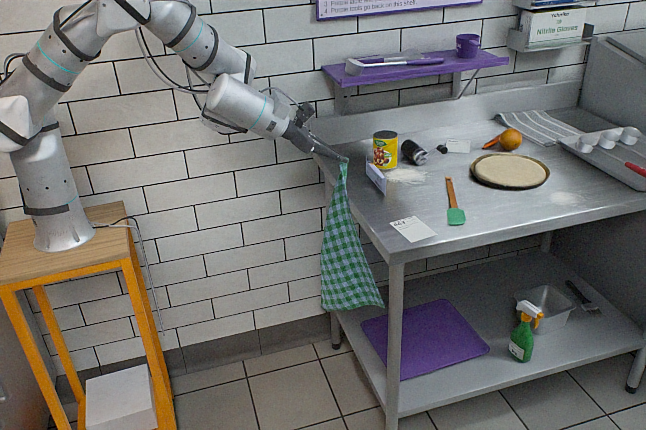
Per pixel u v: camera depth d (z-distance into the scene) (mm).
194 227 1933
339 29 1745
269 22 1671
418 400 1734
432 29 1837
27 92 1184
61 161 1376
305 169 1952
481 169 1655
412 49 1791
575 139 1817
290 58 1744
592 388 2070
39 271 1369
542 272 2270
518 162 1689
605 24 2026
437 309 2094
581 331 1967
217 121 1407
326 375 2183
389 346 1548
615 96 1951
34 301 1890
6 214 1719
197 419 2024
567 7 1861
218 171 1858
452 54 1827
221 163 1847
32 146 1331
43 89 1186
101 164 1731
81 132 1665
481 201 1520
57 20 1124
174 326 2114
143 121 1704
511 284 2211
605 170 1626
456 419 1976
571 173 1640
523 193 1548
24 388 1665
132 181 1786
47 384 1532
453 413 1999
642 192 1525
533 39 1861
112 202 1663
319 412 2028
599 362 2179
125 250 1434
